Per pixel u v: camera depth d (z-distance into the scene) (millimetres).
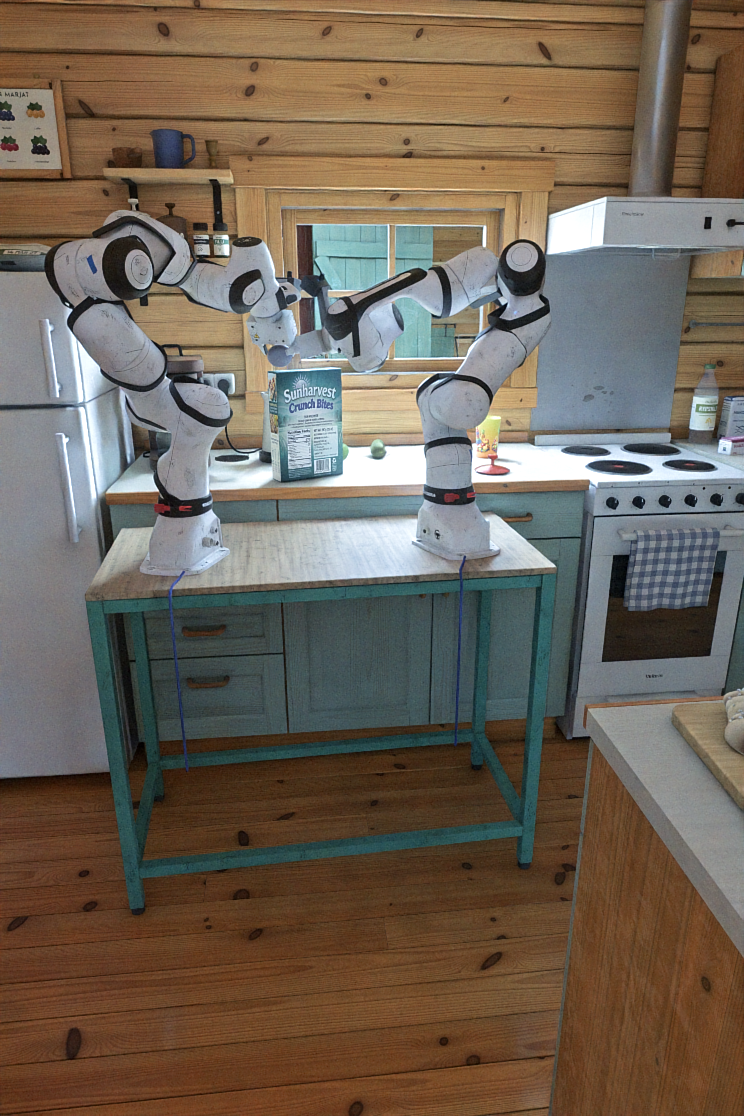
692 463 2307
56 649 2077
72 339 1828
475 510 1734
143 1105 1345
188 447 1590
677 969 717
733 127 2251
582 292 2506
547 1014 1516
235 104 2219
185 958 1649
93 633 1519
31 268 1909
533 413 2624
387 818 2097
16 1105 1343
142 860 1940
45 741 2167
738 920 611
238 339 2440
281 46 2183
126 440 2379
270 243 2356
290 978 1600
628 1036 836
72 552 1992
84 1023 1499
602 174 2396
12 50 2119
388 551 1738
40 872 1899
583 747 2427
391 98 2259
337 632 2191
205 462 1646
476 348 1670
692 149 2400
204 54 2174
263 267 1722
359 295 1688
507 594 2211
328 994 1562
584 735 2394
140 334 1437
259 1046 1452
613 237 2005
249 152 2265
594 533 2154
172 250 1468
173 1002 1544
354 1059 1427
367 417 2571
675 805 744
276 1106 1343
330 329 1684
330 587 1570
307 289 1818
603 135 2358
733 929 619
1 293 1767
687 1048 703
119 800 1655
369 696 2273
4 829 2055
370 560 1678
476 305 1772
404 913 1770
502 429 2637
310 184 2294
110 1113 1331
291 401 2014
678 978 716
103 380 2115
